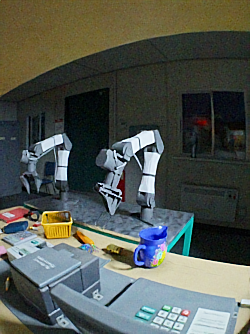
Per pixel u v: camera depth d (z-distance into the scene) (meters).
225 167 2.431
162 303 0.434
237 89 2.160
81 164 3.828
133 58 2.588
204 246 2.211
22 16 0.148
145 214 1.031
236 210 2.403
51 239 0.867
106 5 0.153
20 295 0.431
